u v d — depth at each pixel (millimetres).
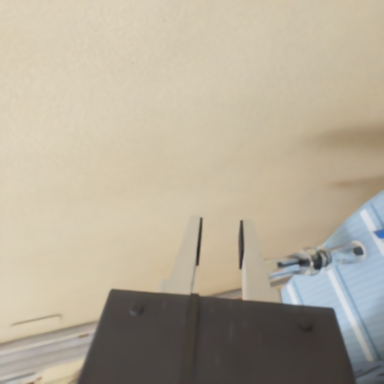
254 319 170
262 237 810
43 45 224
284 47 284
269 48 281
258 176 498
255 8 244
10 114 269
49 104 270
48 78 249
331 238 490
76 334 1186
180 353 155
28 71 239
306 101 363
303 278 541
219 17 242
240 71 296
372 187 695
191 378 146
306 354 156
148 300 179
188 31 245
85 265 641
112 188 414
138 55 252
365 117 429
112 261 664
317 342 161
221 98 321
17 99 258
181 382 135
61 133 304
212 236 696
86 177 378
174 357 153
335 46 300
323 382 146
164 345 158
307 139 439
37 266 578
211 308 175
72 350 2050
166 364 151
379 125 459
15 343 1108
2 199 371
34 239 482
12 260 527
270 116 370
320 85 345
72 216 451
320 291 513
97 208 450
